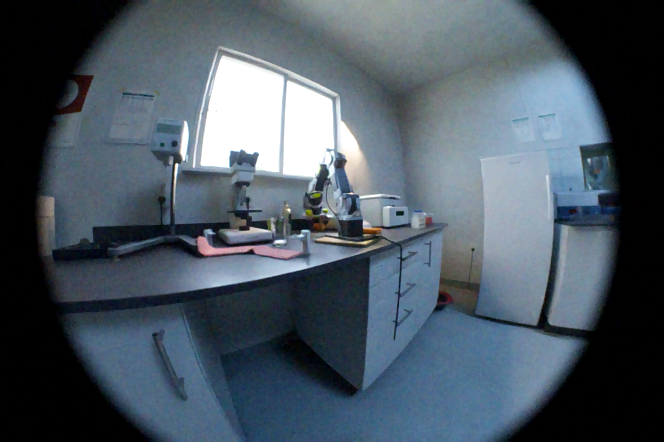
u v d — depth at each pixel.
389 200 1.190
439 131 1.844
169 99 0.628
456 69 1.488
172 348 0.199
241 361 0.831
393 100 2.274
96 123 0.387
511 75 1.036
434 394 0.540
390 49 1.395
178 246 0.518
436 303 1.262
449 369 0.672
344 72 1.555
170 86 0.618
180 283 0.224
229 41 0.795
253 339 0.914
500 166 0.971
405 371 0.744
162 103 0.607
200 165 0.805
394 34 1.189
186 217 0.732
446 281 1.812
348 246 0.569
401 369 0.765
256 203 0.992
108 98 0.405
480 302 1.062
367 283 0.583
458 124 1.642
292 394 0.633
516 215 0.892
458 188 1.724
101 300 0.115
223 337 0.794
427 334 1.043
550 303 0.642
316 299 0.841
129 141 0.517
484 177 1.080
